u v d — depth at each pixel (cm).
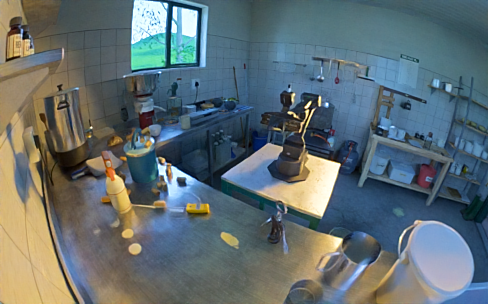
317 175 89.6
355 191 208.7
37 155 39.7
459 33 103.8
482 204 91.4
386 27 174.5
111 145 97.0
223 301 31.3
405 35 162.5
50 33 66.7
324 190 78.2
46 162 65.9
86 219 45.1
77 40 89.7
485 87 96.8
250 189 78.8
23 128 36.5
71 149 68.7
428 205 160.4
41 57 14.7
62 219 40.6
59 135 62.2
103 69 119.2
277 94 297.1
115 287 27.9
